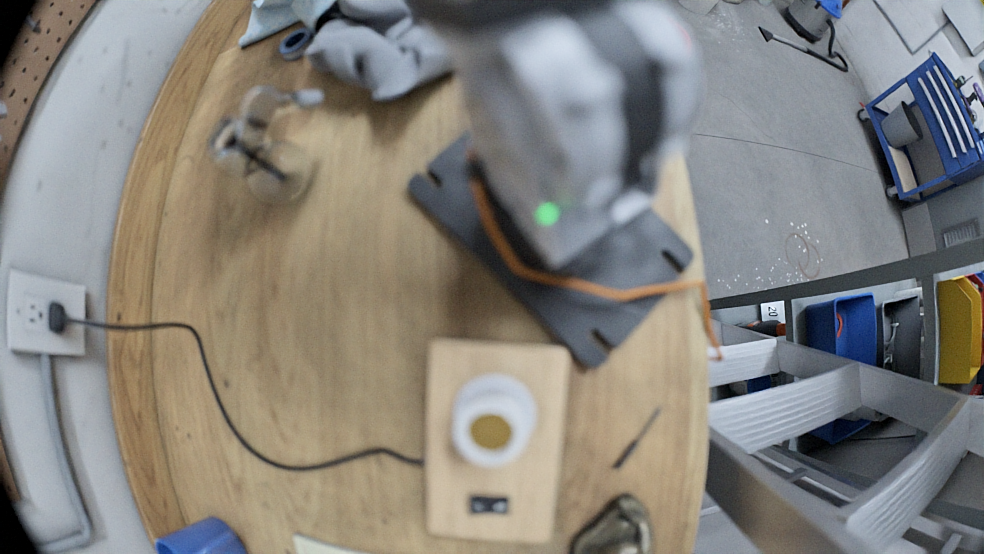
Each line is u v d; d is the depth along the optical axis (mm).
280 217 270
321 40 226
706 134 1267
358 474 236
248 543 215
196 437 234
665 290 242
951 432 106
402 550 224
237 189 276
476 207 259
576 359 251
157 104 227
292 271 262
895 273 328
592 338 254
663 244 254
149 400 227
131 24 134
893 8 694
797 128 1293
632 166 123
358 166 277
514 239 218
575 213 179
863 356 544
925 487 95
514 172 123
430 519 199
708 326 251
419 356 252
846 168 1266
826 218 1214
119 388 183
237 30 323
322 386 247
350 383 248
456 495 202
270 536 219
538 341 254
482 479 204
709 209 1212
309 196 273
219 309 257
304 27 294
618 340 243
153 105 225
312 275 262
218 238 268
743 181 1234
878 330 522
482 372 216
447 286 260
